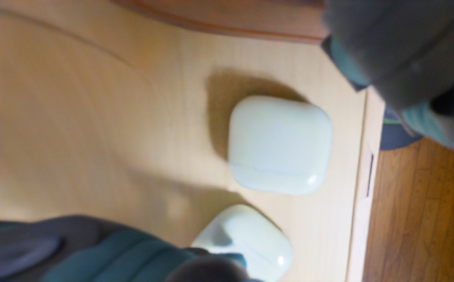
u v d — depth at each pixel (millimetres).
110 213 128
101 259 52
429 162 1029
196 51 113
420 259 1168
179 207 133
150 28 109
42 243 56
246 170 111
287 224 145
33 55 110
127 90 114
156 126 120
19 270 54
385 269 1152
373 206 1048
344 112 132
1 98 113
